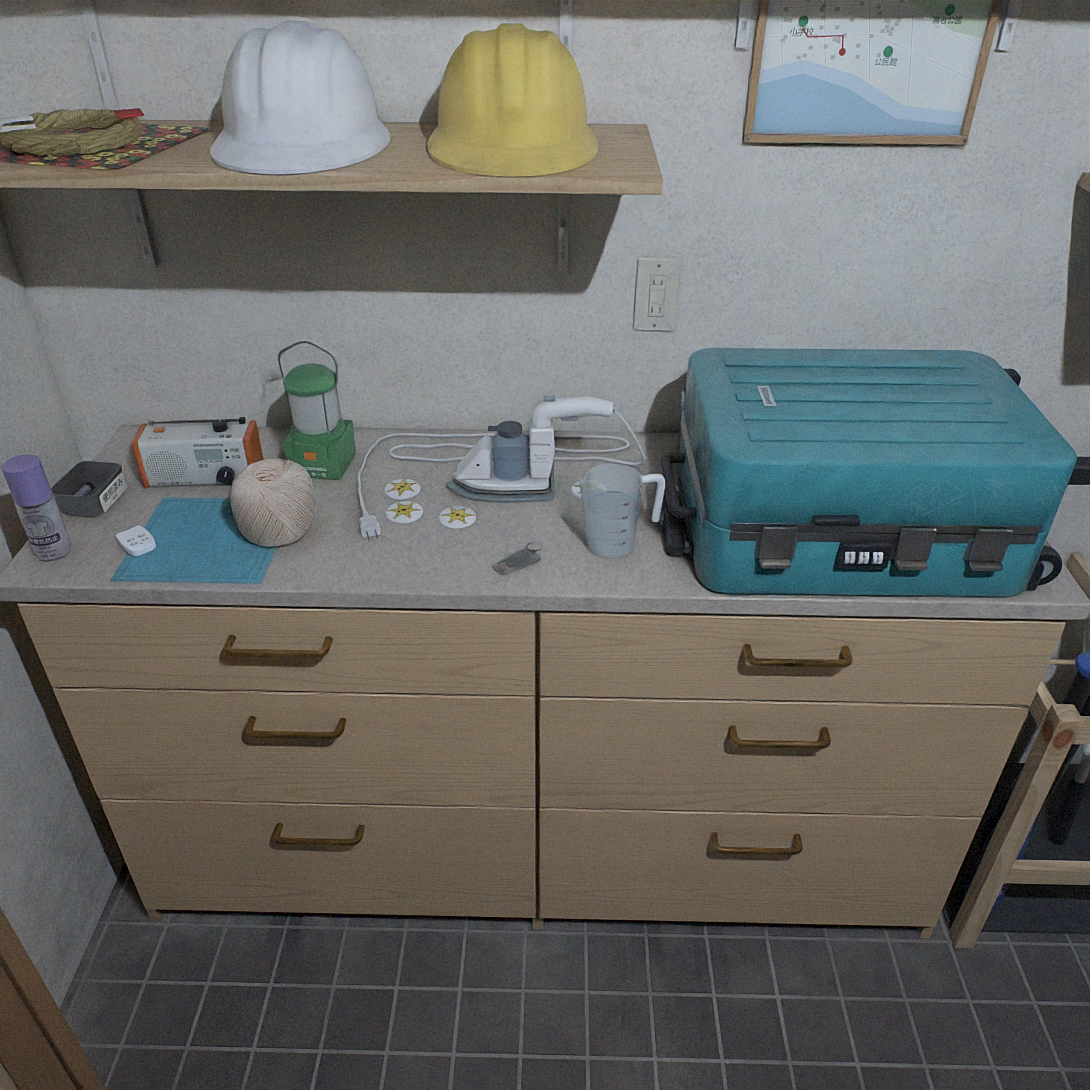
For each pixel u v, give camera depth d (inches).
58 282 60.12
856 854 63.63
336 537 54.96
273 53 44.06
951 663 53.26
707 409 49.93
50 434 63.64
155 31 51.59
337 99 45.56
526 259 58.57
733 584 50.10
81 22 51.41
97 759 59.66
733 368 54.00
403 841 63.88
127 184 44.88
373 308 60.67
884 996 67.01
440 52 51.89
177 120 53.61
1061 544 70.36
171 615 52.44
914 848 63.11
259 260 58.99
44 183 44.94
